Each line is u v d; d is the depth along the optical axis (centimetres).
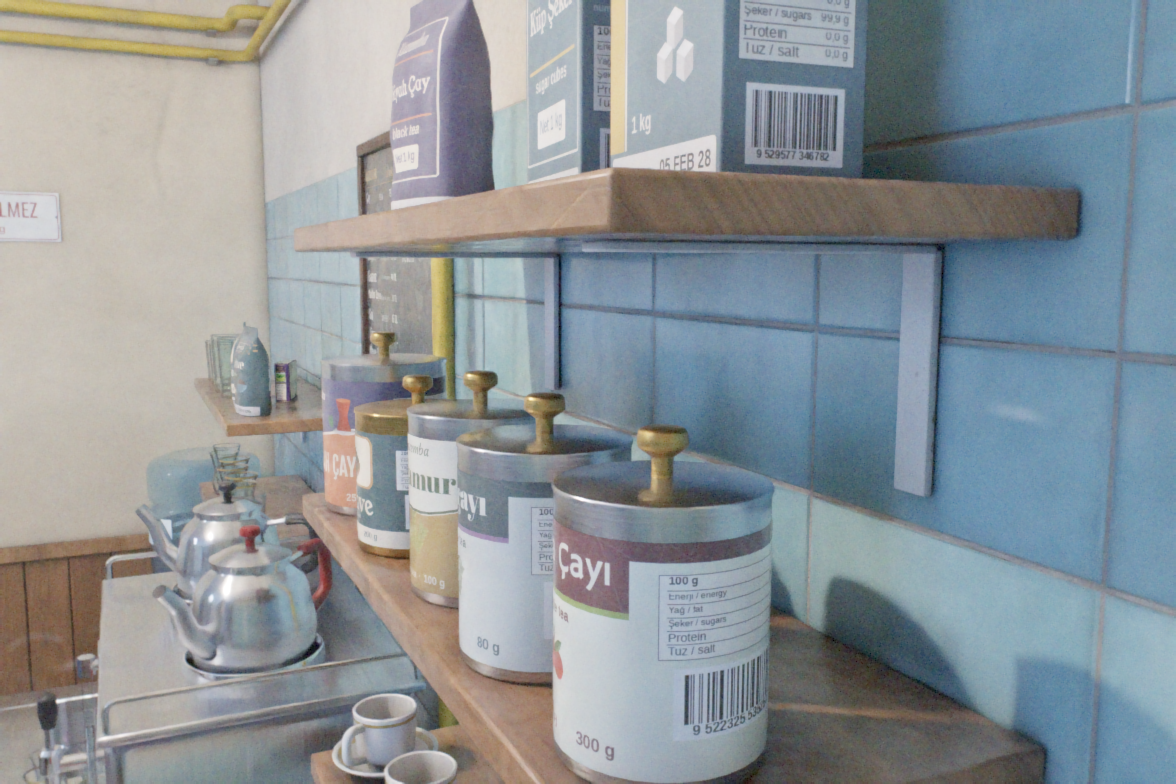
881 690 51.9
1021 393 46.4
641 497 40.8
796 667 54.8
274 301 263.8
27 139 246.8
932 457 51.3
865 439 56.3
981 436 48.7
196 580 138.9
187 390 268.8
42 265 251.3
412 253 87.4
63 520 259.8
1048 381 45.1
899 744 46.1
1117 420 42.1
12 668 258.8
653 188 34.1
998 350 47.6
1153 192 40.2
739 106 41.2
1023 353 46.2
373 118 156.7
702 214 35.1
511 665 52.3
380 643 127.1
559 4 57.7
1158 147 39.9
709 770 41.3
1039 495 45.8
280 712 108.9
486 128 84.4
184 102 260.6
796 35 41.7
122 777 103.7
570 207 36.5
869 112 54.7
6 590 256.2
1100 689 43.5
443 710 121.0
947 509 51.0
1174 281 39.5
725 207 35.4
